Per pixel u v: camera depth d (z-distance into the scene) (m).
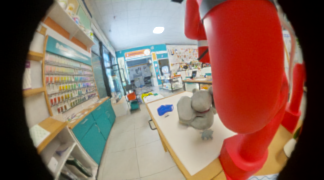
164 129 0.414
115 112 2.499
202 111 0.307
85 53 1.570
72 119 0.672
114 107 2.473
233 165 0.094
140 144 1.225
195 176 0.142
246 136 0.098
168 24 4.311
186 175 0.154
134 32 4.404
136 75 11.068
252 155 0.067
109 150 1.051
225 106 0.058
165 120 0.502
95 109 1.258
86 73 1.558
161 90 5.573
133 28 3.904
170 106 0.591
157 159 0.888
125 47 6.372
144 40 6.108
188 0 0.123
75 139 0.499
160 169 0.722
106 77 3.395
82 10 0.819
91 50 2.037
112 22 2.668
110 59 4.781
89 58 1.734
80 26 0.872
